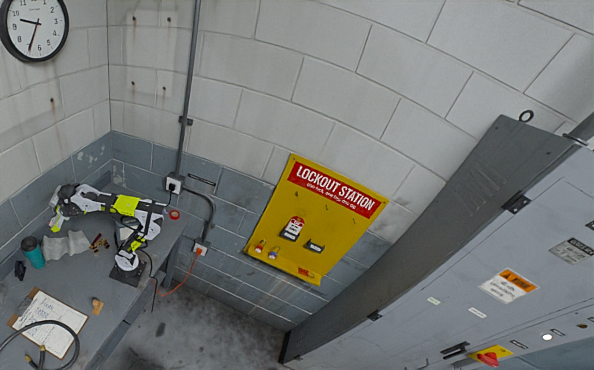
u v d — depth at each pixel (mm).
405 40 376
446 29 273
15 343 864
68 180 1258
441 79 361
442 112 412
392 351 783
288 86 742
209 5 682
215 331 1751
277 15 586
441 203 525
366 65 515
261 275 1470
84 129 1187
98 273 1125
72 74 941
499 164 279
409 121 516
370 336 832
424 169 558
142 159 1411
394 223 757
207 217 1426
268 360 1560
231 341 1688
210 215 1403
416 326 631
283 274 1355
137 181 1554
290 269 1203
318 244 1071
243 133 985
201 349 1654
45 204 1177
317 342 1152
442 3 242
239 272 1570
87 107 1128
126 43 965
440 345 573
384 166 674
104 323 955
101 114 1246
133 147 1387
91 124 1215
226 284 1730
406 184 641
